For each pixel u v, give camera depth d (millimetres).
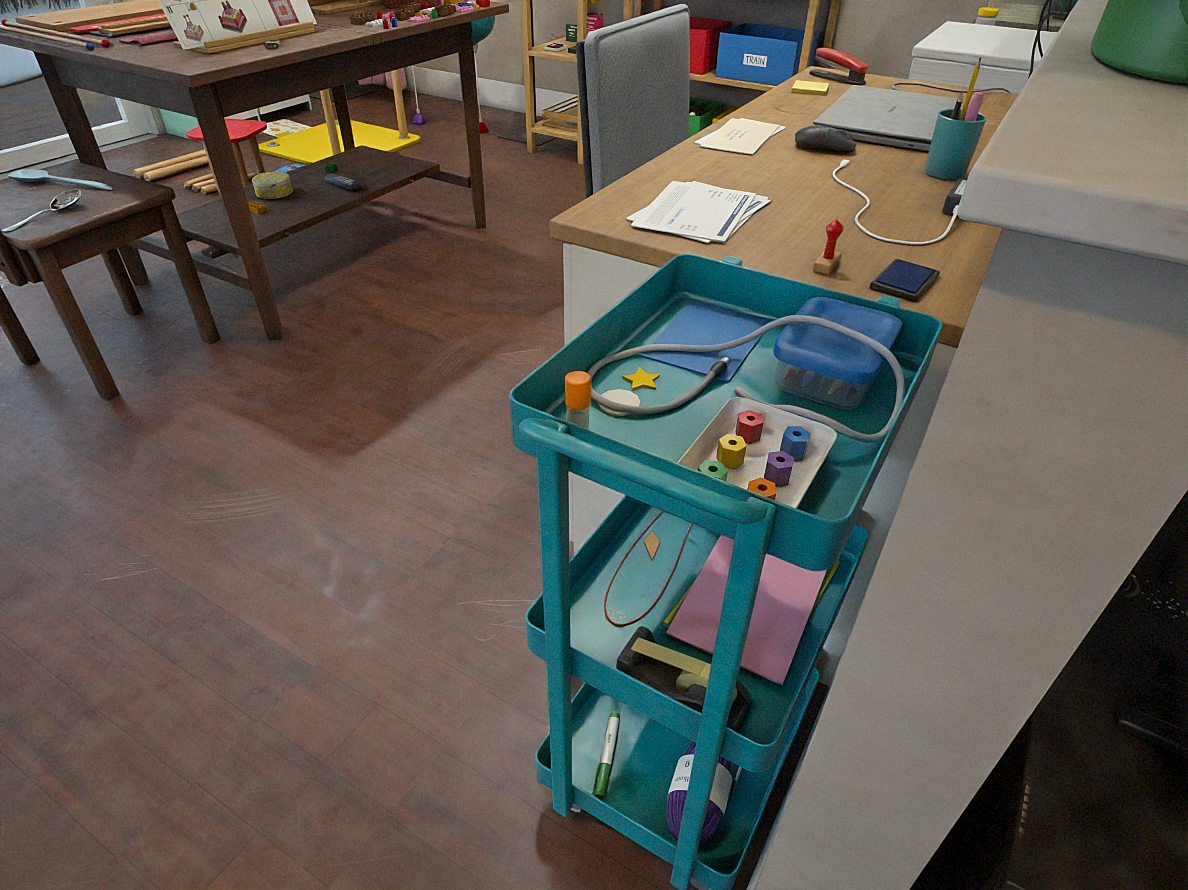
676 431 736
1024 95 411
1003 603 456
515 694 1319
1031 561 430
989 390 389
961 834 852
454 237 2839
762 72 3100
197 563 1547
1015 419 390
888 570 488
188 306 2392
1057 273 344
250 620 1436
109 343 2211
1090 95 413
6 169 3289
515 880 1083
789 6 3200
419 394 2030
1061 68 464
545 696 1317
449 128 3915
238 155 2923
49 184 1964
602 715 1207
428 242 2800
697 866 992
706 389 794
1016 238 345
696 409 765
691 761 1071
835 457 708
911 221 1119
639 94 1584
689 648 924
